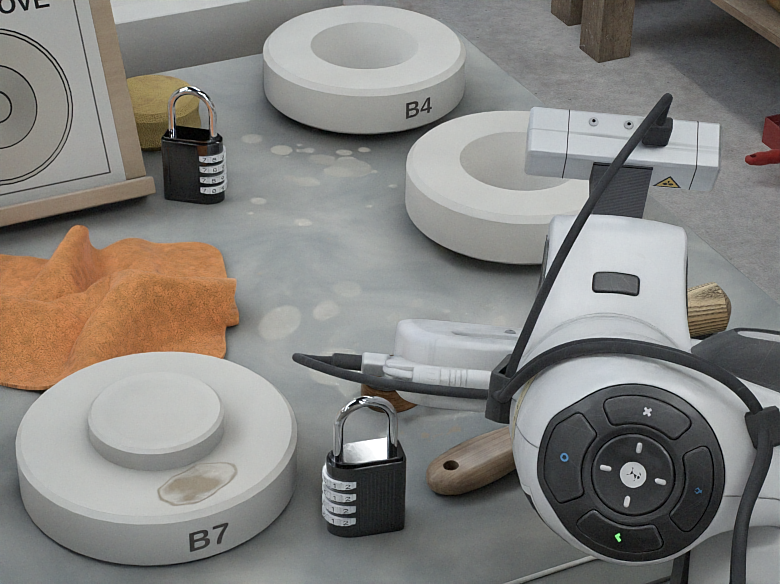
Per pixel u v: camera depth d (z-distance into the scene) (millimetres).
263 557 943
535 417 721
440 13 3540
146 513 919
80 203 1206
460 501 984
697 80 3317
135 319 1082
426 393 841
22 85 1203
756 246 2837
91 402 996
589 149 849
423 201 1178
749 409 701
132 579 928
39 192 1211
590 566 942
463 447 1000
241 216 1230
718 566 748
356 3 3571
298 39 1354
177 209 1236
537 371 750
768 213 2923
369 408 1052
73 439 968
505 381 816
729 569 743
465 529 965
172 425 964
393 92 1291
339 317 1130
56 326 1091
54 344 1087
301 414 1046
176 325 1099
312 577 931
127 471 946
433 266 1182
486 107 1370
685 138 852
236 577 930
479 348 896
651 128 834
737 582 661
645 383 696
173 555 930
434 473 984
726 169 3041
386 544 954
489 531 964
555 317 830
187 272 1165
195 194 1239
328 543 954
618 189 852
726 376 701
